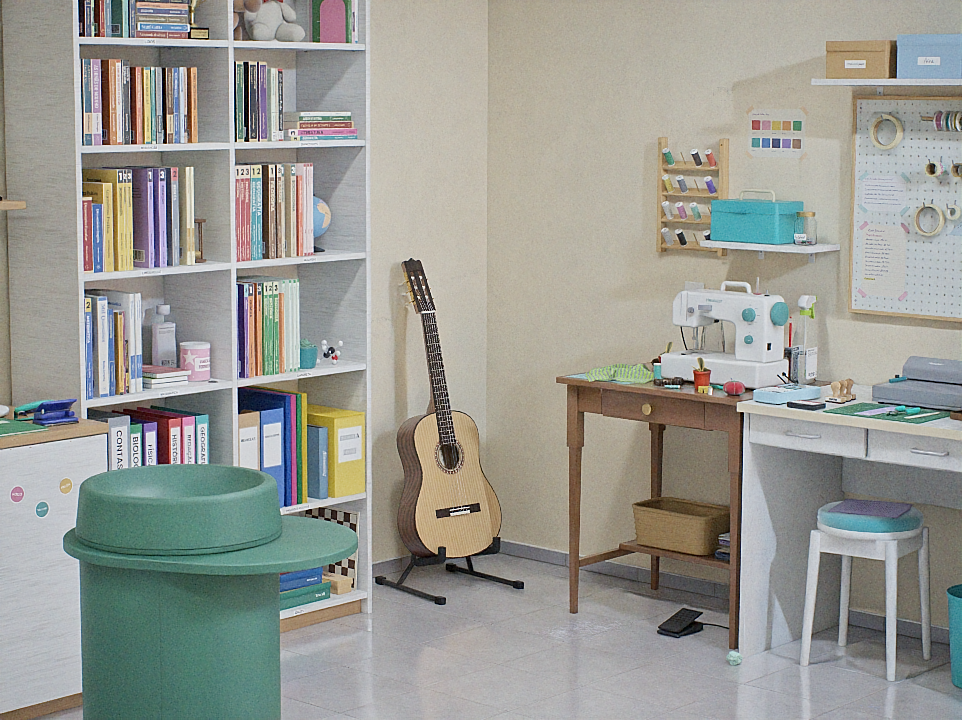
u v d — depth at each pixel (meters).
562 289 6.930
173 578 3.917
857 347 6.169
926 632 5.876
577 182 6.842
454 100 6.953
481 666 5.811
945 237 5.907
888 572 5.653
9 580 5.153
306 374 6.106
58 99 5.432
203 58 5.844
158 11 5.596
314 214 6.196
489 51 7.049
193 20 5.766
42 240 5.539
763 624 5.963
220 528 3.931
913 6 5.932
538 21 6.889
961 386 5.768
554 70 6.863
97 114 5.475
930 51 5.690
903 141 5.970
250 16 6.022
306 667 5.793
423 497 6.590
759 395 5.786
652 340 6.692
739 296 6.060
